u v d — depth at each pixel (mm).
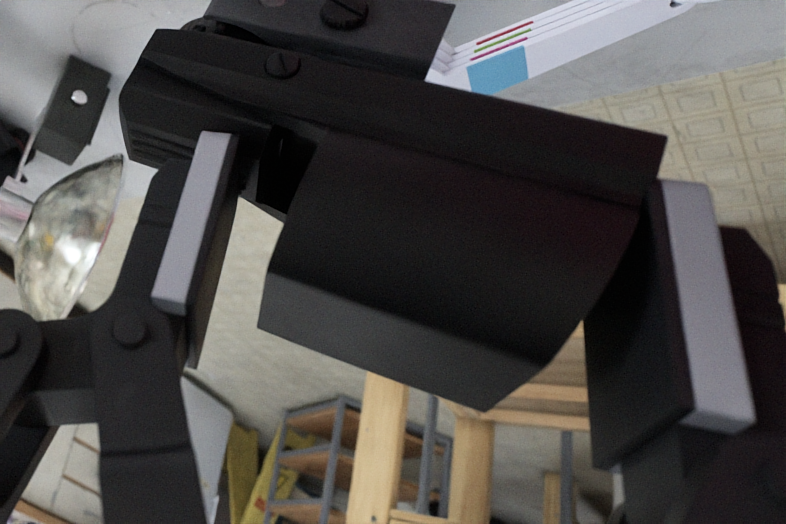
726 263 88
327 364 2602
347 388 2734
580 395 1570
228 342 2768
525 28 293
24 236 423
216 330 2706
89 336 99
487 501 1827
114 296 107
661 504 79
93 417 108
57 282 392
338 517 2649
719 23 310
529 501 3108
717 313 81
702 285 83
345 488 3087
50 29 473
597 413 95
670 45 326
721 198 1285
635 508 84
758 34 308
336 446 2717
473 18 351
